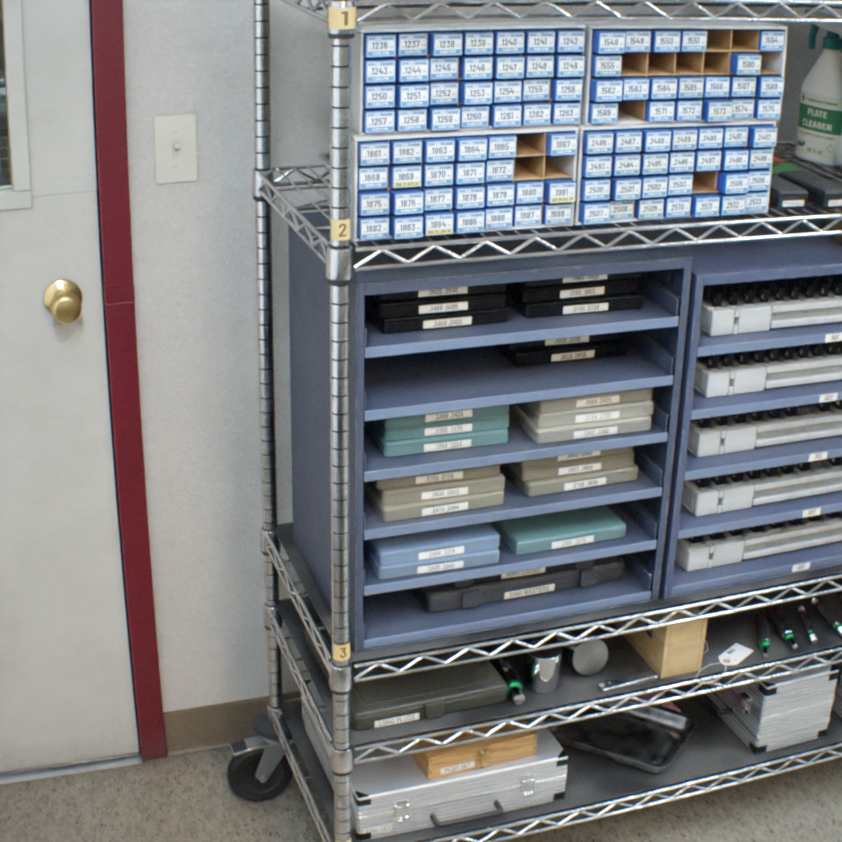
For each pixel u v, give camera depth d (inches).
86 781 103.32
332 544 76.14
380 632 81.18
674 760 94.19
